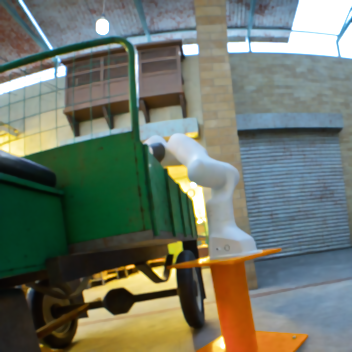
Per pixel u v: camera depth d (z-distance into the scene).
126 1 2.978
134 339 1.406
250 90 4.470
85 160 0.637
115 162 0.662
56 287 1.337
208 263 0.859
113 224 0.685
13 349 0.464
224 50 2.045
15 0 2.121
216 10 1.868
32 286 0.988
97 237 0.678
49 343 1.182
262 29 4.240
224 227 0.961
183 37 4.073
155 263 7.532
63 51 0.560
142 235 0.711
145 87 3.671
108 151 0.652
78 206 0.651
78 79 3.347
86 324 1.831
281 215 4.937
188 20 3.724
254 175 4.712
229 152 2.205
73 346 1.349
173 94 3.811
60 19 2.798
